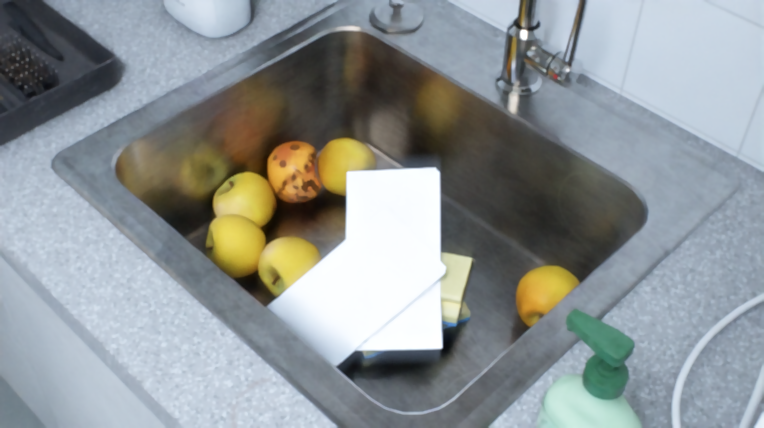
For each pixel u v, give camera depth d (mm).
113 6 1207
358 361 1038
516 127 1066
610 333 651
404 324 1017
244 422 789
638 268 905
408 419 790
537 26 1064
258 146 1180
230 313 863
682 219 951
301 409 798
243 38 1162
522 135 1065
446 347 1052
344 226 1178
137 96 1083
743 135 1002
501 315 1084
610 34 1060
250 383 815
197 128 1090
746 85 967
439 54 1139
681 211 960
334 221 1184
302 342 843
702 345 840
